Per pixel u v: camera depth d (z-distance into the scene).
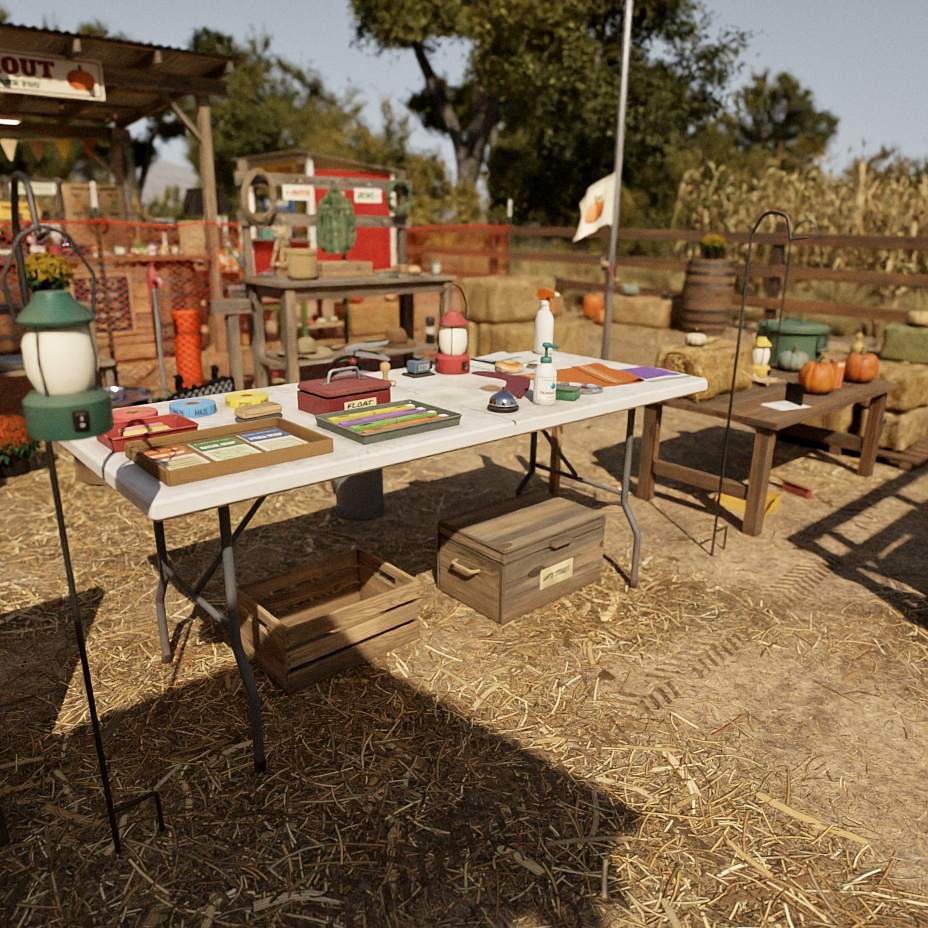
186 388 3.536
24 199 21.685
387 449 1.636
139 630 2.284
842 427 4.202
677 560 2.831
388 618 2.159
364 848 1.498
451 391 2.198
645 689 2.038
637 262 10.201
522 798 1.640
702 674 2.109
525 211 21.788
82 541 2.908
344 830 1.542
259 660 2.094
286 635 1.931
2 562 2.714
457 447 1.764
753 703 1.981
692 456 4.137
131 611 2.394
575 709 1.949
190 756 1.747
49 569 2.668
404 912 1.357
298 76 34.132
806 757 1.776
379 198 5.713
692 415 5.046
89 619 2.339
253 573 2.673
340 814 1.585
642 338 8.523
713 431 4.656
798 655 2.209
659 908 1.372
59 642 2.207
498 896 1.394
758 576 2.714
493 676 2.087
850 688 2.050
